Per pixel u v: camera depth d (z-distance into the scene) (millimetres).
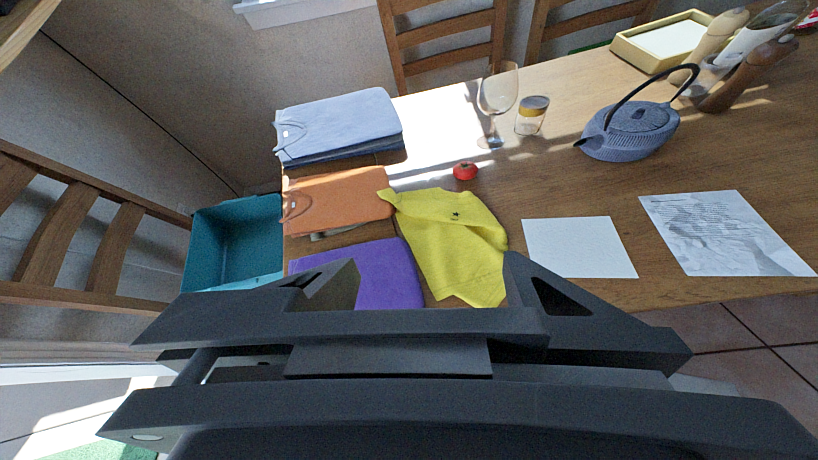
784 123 732
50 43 1064
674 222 627
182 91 1259
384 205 700
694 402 52
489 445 52
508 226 671
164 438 64
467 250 640
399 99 1008
